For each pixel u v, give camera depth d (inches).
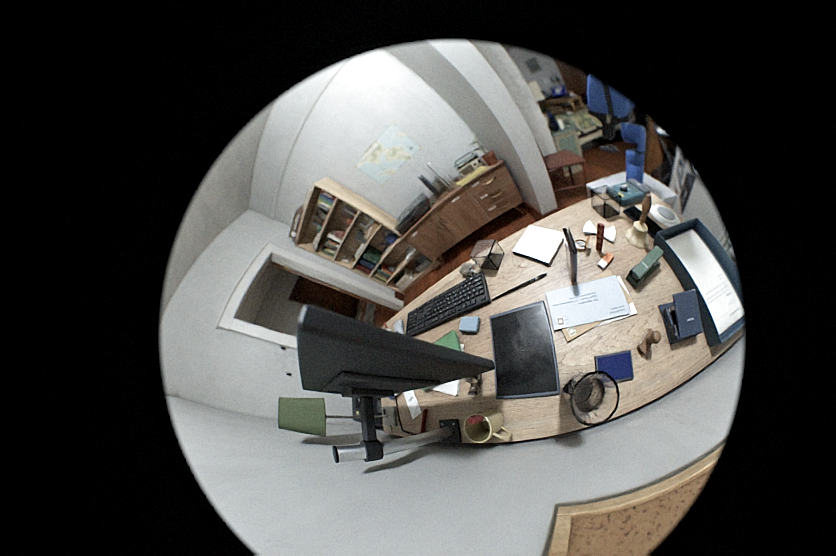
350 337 3.94
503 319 17.24
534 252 15.89
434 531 3.33
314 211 39.25
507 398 14.77
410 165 37.30
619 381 8.27
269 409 23.13
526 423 13.01
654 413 4.54
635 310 7.92
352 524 2.86
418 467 11.46
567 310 12.77
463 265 22.44
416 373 8.60
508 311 17.06
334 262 59.94
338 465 9.55
